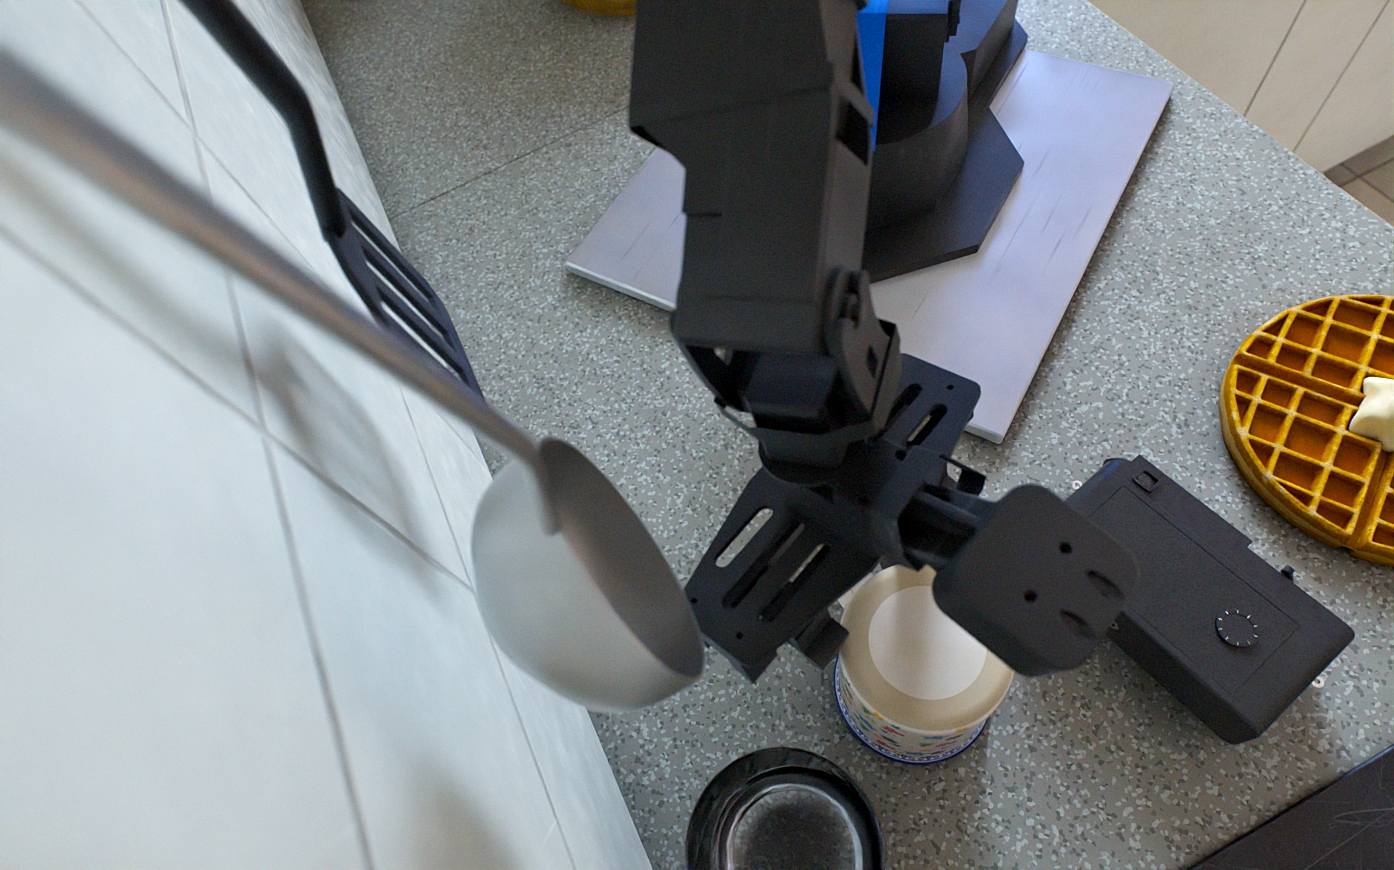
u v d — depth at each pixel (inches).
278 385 10.13
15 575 4.68
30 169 7.03
